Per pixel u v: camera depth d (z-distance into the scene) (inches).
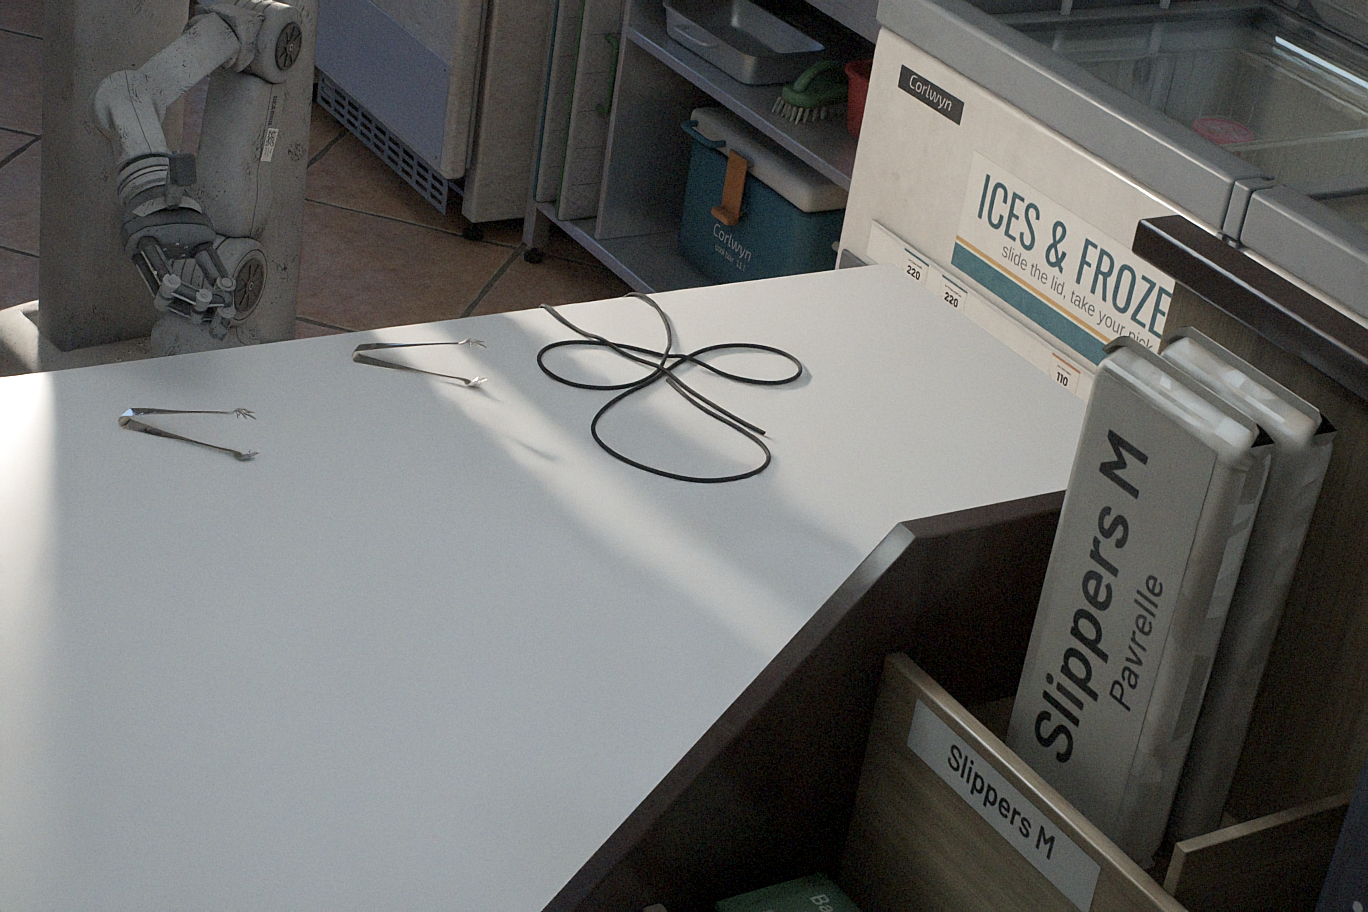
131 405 82.43
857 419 89.20
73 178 97.23
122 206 83.60
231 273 92.68
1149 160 107.86
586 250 171.77
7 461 78.14
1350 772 48.88
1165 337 48.34
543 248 171.03
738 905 51.75
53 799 63.78
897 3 121.17
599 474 82.91
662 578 77.66
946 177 120.17
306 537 76.74
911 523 51.11
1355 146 129.19
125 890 61.09
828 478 84.99
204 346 94.25
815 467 85.55
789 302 97.20
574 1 158.49
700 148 156.52
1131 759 48.17
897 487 85.14
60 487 77.23
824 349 93.92
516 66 164.14
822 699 51.45
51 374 83.50
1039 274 115.37
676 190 162.20
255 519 77.24
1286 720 50.17
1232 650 47.71
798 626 76.34
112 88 84.50
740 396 89.46
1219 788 49.32
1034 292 115.86
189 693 68.68
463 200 168.81
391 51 169.32
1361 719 48.42
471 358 89.02
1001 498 85.53
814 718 51.60
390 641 72.37
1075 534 48.61
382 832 64.54
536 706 70.55
